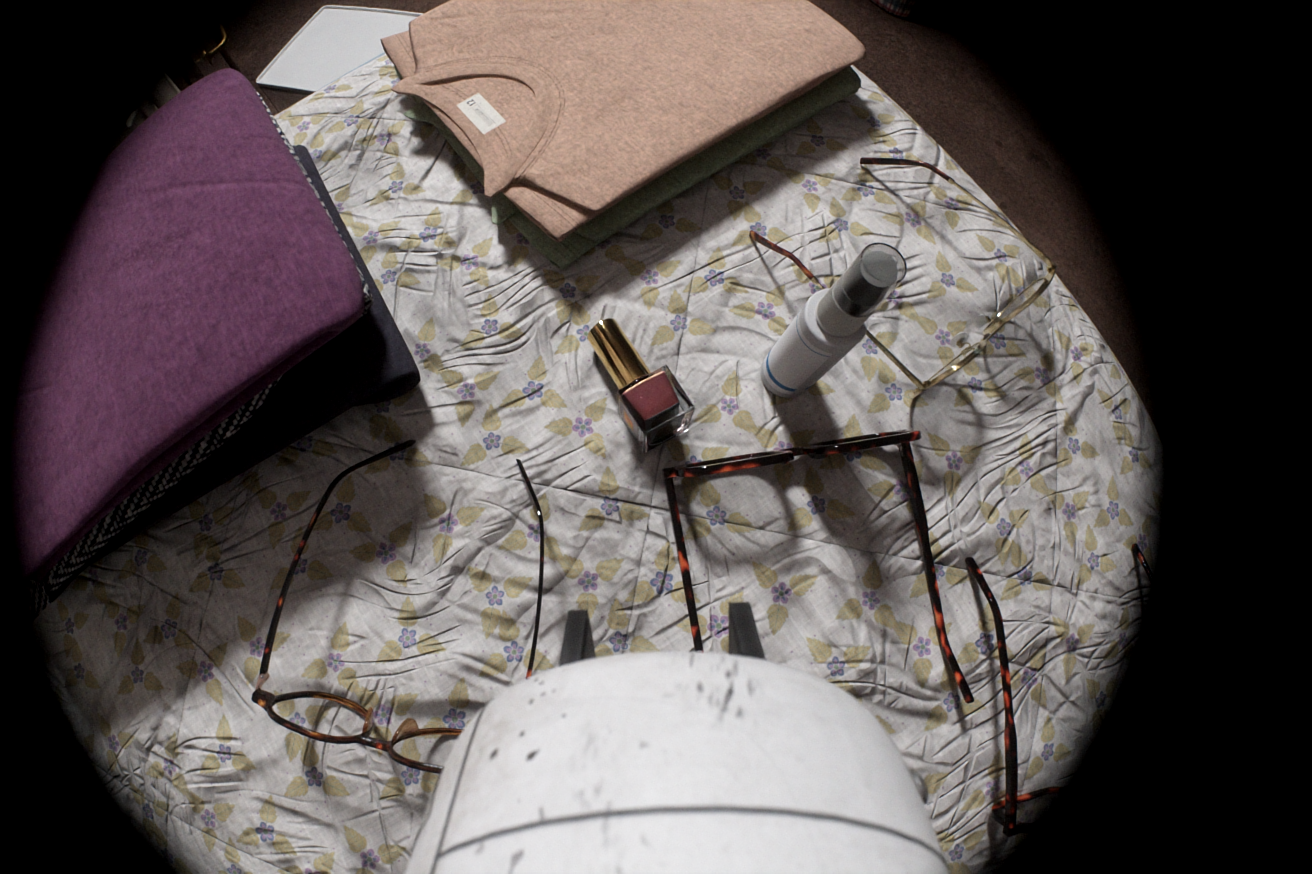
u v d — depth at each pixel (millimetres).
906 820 52
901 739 243
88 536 244
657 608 262
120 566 278
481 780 62
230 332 214
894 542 265
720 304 296
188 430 213
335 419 292
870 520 268
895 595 259
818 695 67
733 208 310
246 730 256
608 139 286
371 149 333
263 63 1101
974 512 267
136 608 272
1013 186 948
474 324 300
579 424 284
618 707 64
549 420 286
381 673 260
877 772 57
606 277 303
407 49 315
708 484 275
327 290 219
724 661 72
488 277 306
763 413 282
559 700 69
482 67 308
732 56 299
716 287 299
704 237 306
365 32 896
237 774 250
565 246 297
